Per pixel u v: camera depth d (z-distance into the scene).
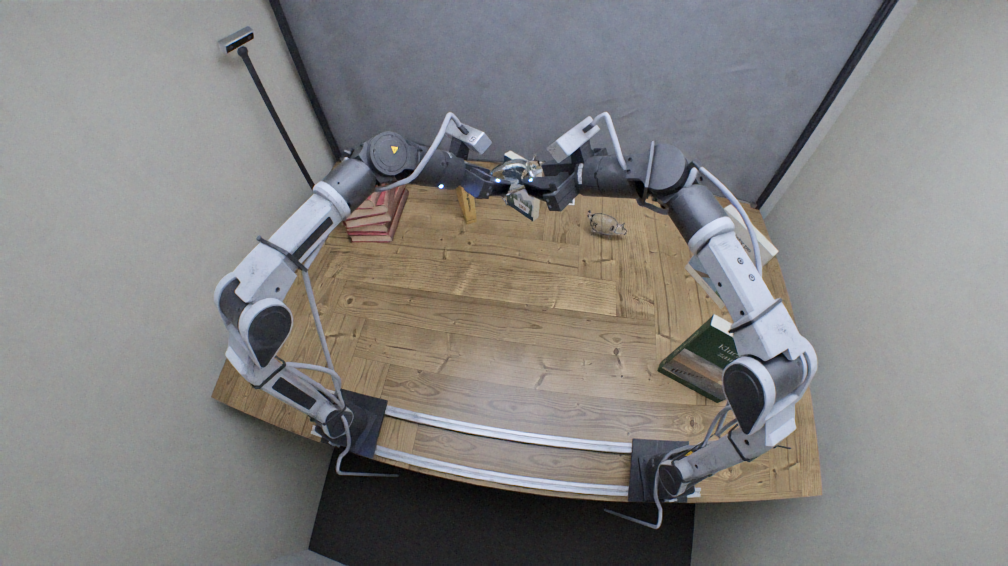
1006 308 0.266
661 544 1.172
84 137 0.335
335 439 0.541
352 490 1.333
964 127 0.325
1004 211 0.270
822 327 0.751
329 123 1.005
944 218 0.385
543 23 0.666
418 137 1.036
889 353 0.504
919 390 0.412
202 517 0.647
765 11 0.493
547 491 0.587
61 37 0.250
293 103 0.883
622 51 0.685
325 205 0.346
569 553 1.187
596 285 0.825
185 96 0.517
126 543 0.418
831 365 0.690
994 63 0.251
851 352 0.624
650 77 0.729
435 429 0.656
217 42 0.546
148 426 0.522
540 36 0.698
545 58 0.749
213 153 0.644
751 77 0.641
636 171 0.357
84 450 0.368
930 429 0.369
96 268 0.402
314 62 0.796
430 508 1.304
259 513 0.888
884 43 0.465
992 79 0.260
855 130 0.618
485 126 0.969
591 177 0.414
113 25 0.317
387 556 1.180
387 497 1.324
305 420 0.658
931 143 0.400
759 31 0.536
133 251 0.479
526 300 0.808
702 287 0.814
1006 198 0.266
